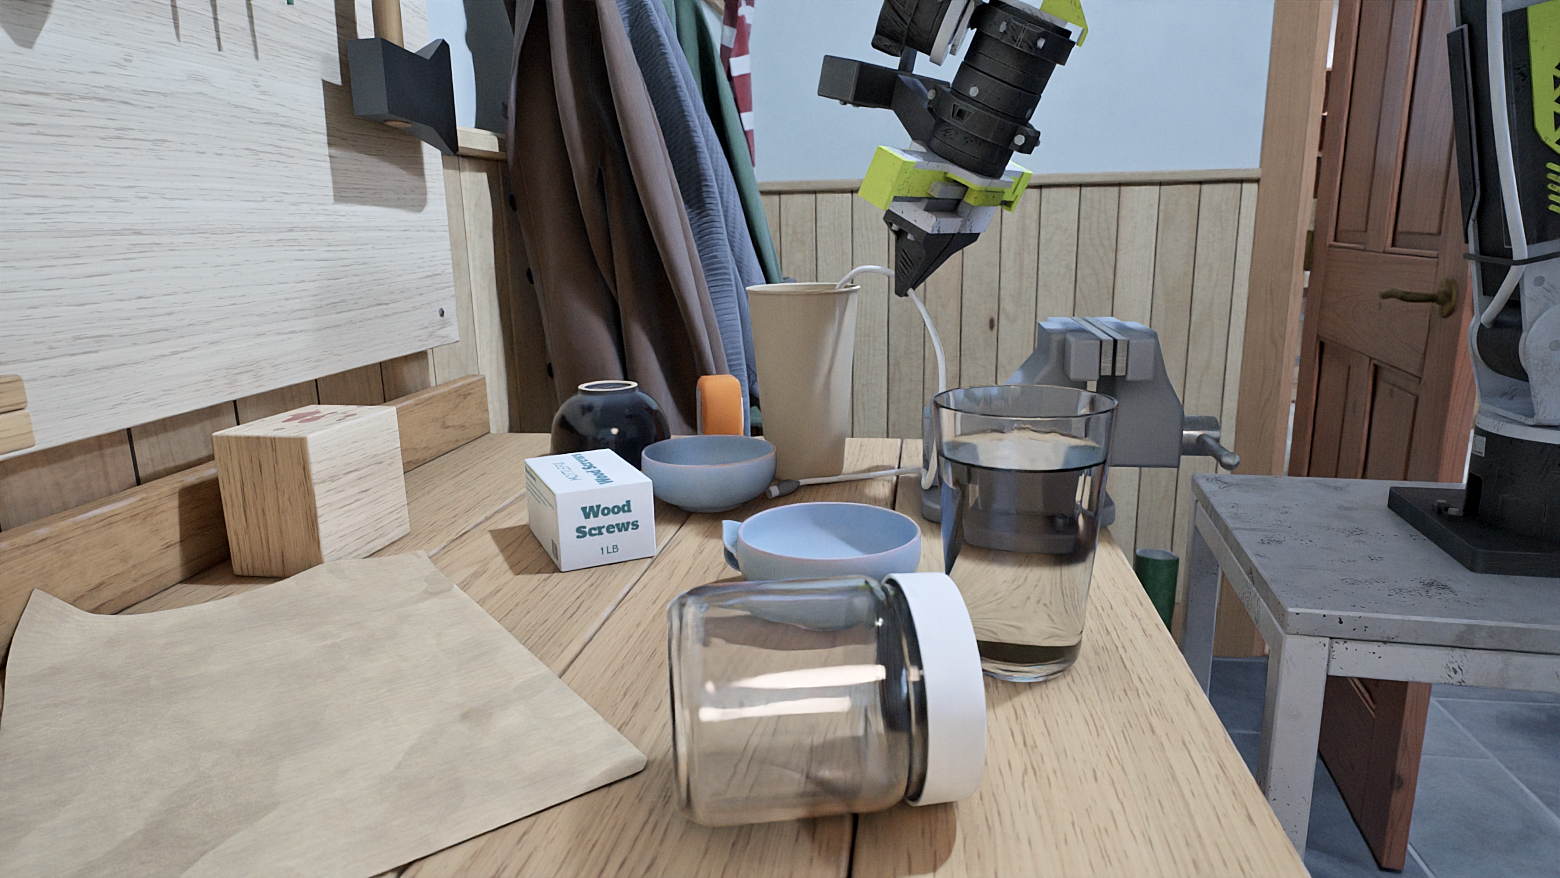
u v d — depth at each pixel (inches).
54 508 20.16
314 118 26.23
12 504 19.24
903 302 91.54
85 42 19.11
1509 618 19.96
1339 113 78.75
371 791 13.72
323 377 29.06
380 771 14.22
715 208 47.97
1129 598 20.18
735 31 65.64
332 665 17.72
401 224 30.64
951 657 11.92
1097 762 14.16
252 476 21.80
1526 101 21.18
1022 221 88.18
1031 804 13.18
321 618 19.88
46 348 18.37
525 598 20.85
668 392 40.71
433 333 32.72
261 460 21.66
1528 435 22.90
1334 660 20.75
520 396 43.19
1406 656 20.39
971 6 22.85
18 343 17.80
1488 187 23.05
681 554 23.42
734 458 29.03
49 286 18.41
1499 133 21.10
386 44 26.33
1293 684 21.03
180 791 13.81
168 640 18.95
